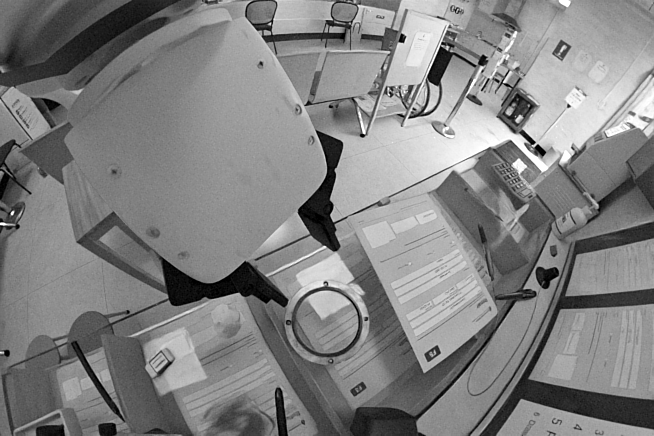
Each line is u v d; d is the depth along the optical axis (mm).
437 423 227
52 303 844
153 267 1111
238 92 72
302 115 99
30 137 1267
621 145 379
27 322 721
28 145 500
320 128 1924
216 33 57
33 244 993
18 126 1077
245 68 70
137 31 60
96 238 421
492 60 2420
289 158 102
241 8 2533
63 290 907
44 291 862
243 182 90
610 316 185
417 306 326
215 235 93
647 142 260
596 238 366
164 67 51
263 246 1272
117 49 58
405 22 1074
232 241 101
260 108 81
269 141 90
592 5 846
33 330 714
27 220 1074
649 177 223
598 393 114
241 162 85
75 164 491
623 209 387
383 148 1877
